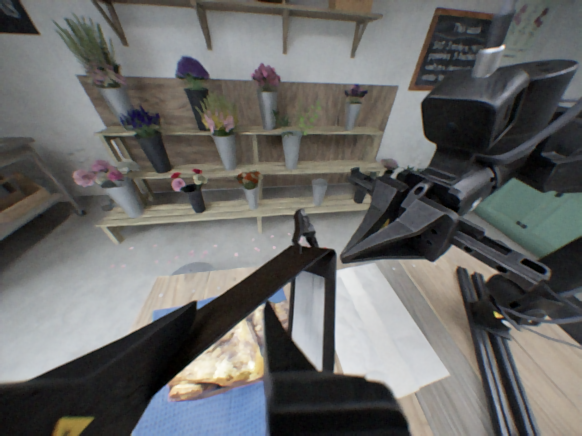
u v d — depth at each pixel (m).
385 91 2.017
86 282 1.395
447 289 0.503
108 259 1.561
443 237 0.140
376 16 1.440
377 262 0.564
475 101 0.107
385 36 1.727
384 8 1.606
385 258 0.164
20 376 0.972
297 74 1.812
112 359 0.061
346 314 0.431
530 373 0.366
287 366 0.060
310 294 0.149
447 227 0.133
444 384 0.349
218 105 1.512
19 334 1.118
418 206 0.142
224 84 1.771
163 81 1.690
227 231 1.874
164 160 1.610
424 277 0.529
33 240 1.687
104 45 1.306
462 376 0.359
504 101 0.102
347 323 0.416
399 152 2.525
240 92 1.830
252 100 1.888
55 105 1.685
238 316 0.098
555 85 0.124
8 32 1.375
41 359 1.030
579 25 1.747
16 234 1.735
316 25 1.612
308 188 2.590
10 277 1.400
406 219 0.147
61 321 1.183
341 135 2.252
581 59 1.750
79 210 1.922
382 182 0.168
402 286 0.505
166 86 1.716
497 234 1.991
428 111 0.136
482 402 0.331
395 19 1.662
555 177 0.160
